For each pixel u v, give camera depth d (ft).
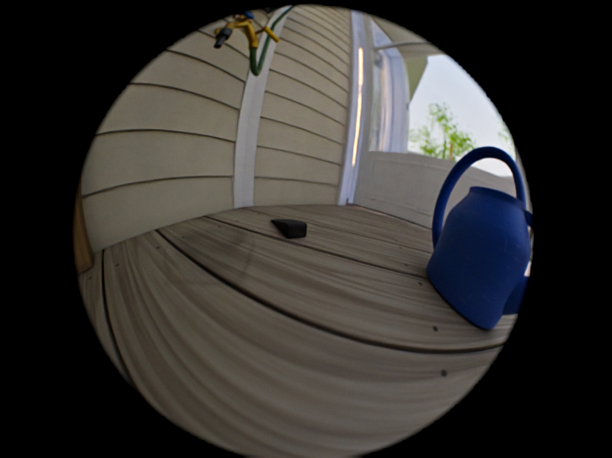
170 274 0.441
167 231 0.789
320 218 1.526
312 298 0.473
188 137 0.826
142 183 0.613
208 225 0.991
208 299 0.390
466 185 1.099
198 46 0.334
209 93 0.765
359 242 1.005
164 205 0.823
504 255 0.191
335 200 2.656
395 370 0.222
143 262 0.444
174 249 0.609
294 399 0.176
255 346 0.285
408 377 0.193
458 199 1.231
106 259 0.331
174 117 0.627
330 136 2.052
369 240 1.067
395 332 0.337
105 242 0.391
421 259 0.826
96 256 0.294
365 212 2.326
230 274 0.530
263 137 1.494
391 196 2.033
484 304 0.240
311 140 1.899
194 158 0.947
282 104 1.437
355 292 0.516
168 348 0.198
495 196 0.246
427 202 1.602
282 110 1.471
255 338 0.306
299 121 1.661
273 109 1.403
